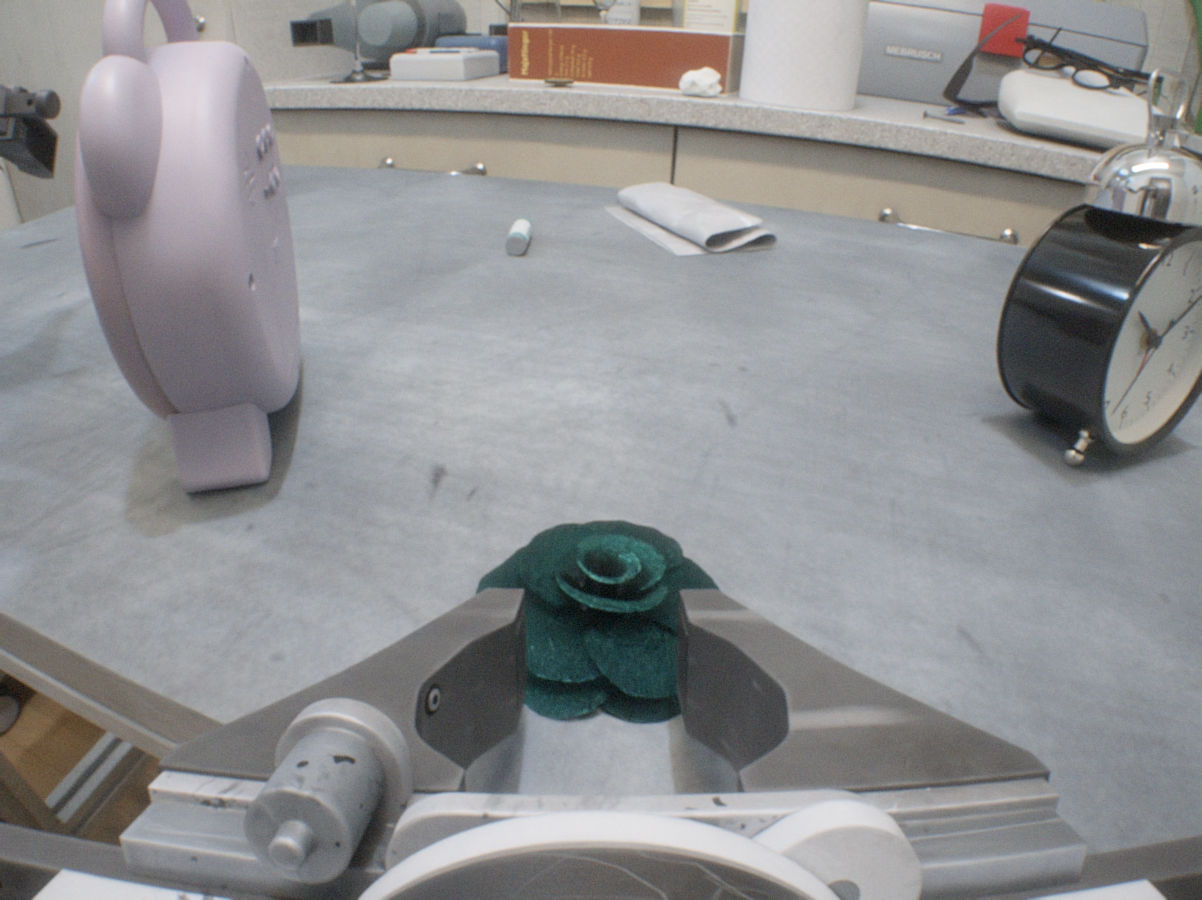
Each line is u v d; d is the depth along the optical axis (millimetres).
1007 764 84
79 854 74
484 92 734
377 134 821
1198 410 323
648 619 183
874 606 204
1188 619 197
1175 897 68
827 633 195
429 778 85
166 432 274
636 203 559
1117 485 262
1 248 514
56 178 1021
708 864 51
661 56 722
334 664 181
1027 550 227
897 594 209
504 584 192
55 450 260
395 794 78
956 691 177
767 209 615
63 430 273
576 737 165
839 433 288
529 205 594
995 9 772
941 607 204
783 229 558
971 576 216
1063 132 620
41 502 232
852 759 88
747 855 54
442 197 616
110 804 738
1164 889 68
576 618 183
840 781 83
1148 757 156
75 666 183
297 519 231
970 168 644
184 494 240
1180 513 246
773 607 204
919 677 181
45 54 896
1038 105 618
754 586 211
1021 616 200
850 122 640
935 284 462
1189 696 171
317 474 253
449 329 366
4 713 976
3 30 894
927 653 189
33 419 280
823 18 613
